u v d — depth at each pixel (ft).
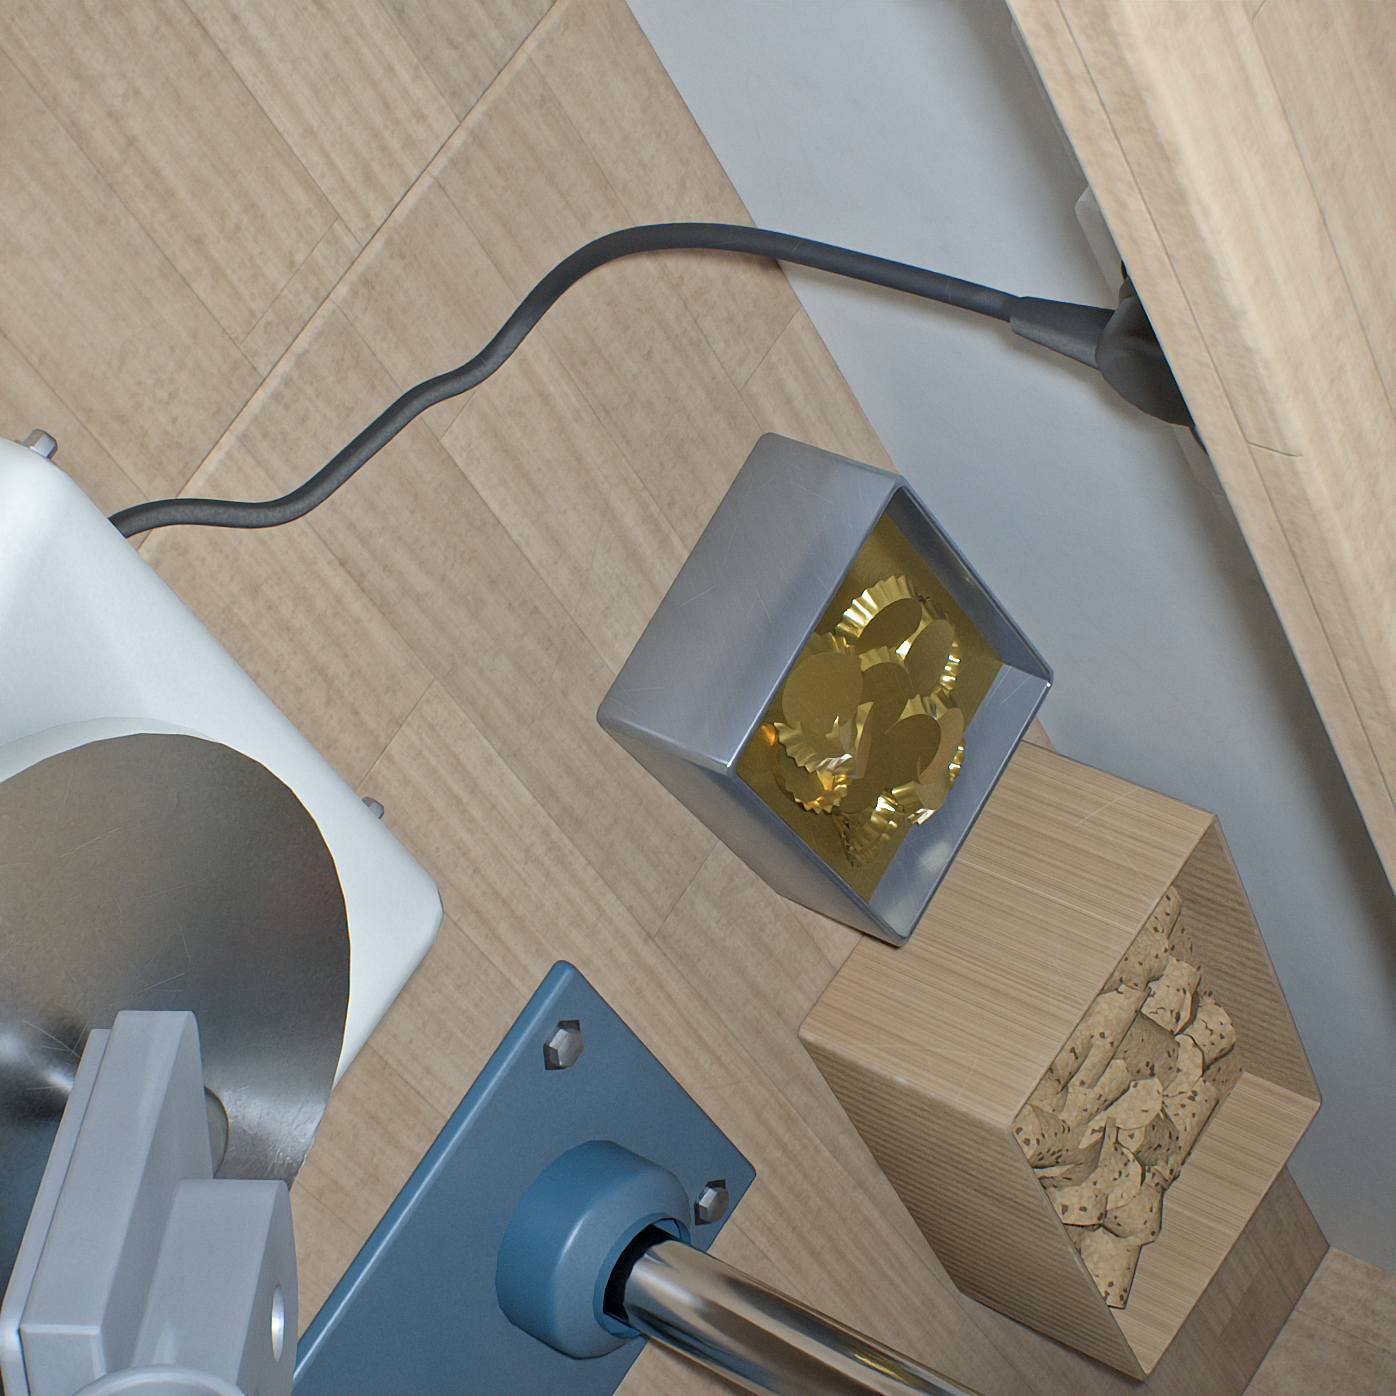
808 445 3.010
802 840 3.013
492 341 2.690
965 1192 3.526
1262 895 3.672
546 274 2.733
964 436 3.067
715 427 2.982
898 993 3.401
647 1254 3.071
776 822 2.969
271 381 2.526
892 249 2.813
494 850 2.930
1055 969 3.350
